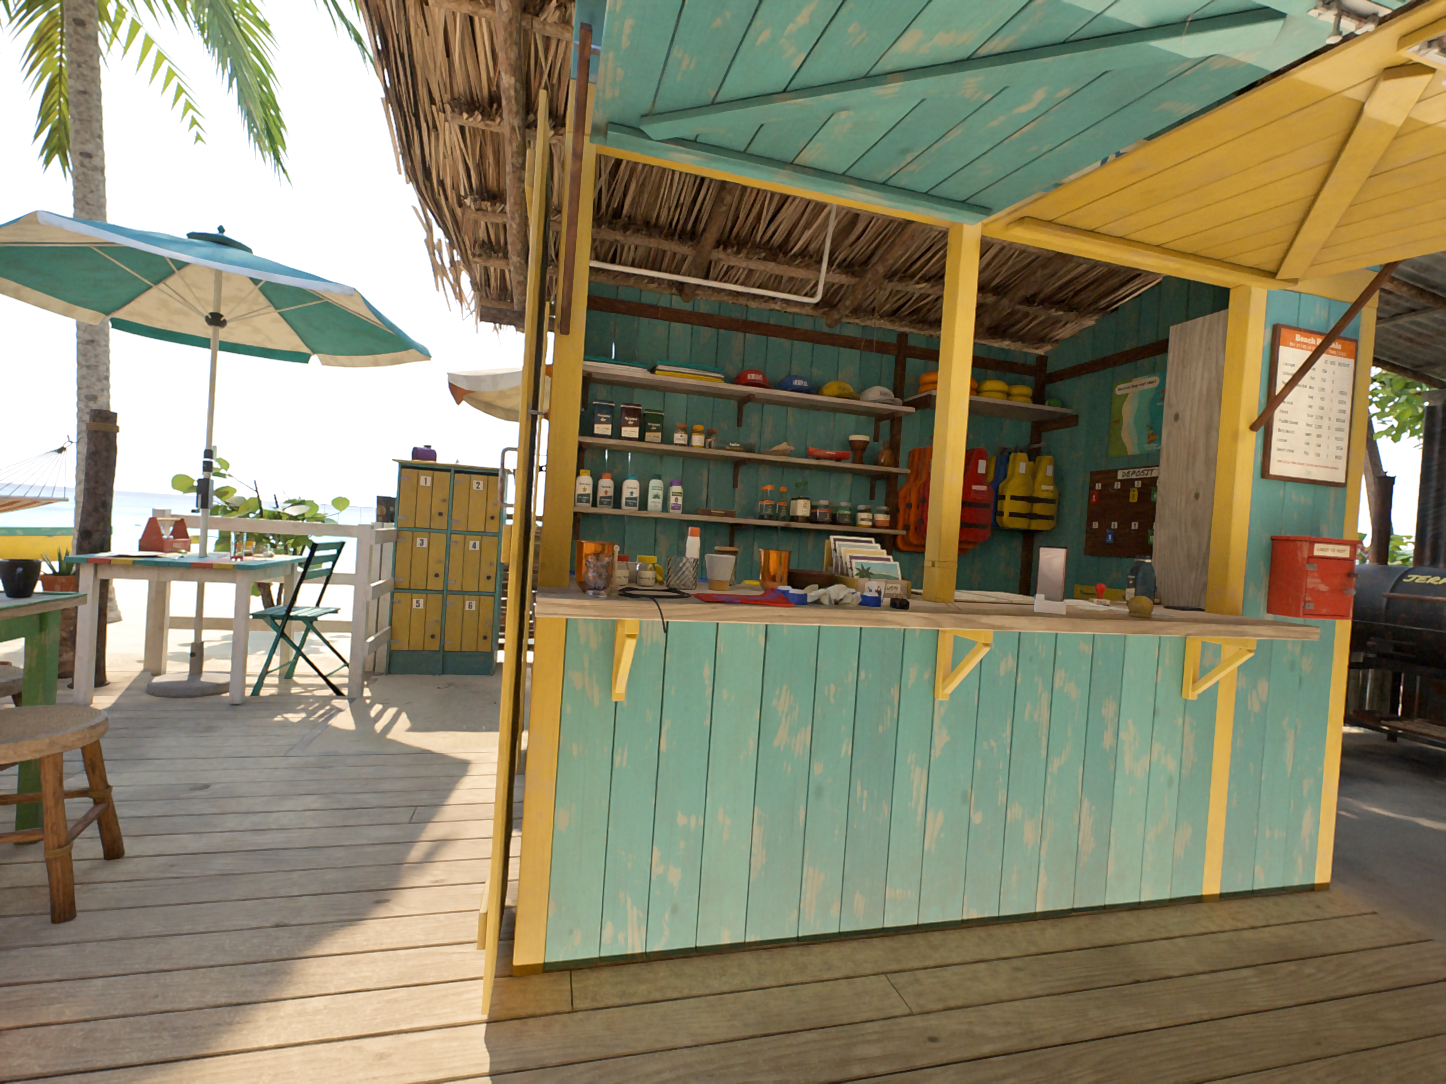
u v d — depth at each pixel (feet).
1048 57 3.343
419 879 6.308
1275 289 6.462
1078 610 6.140
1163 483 7.808
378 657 14.115
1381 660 13.291
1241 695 6.903
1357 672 14.749
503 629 16.249
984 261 9.917
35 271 11.168
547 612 4.332
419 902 5.939
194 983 4.766
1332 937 6.383
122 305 13.086
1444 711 14.224
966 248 5.881
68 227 8.471
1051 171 4.659
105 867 6.153
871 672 5.771
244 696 11.372
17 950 4.979
